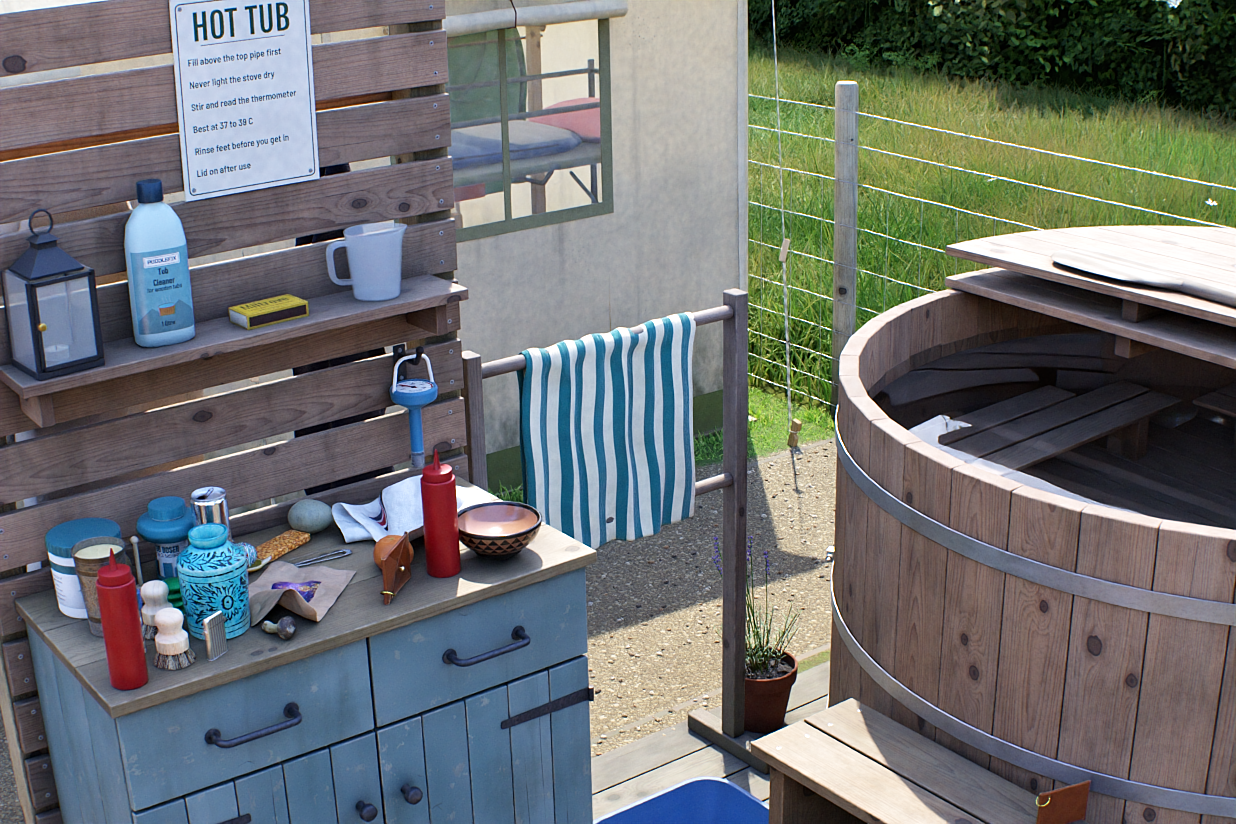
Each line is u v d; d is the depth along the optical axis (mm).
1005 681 2873
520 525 2766
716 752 3808
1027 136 9769
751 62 12884
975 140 9893
